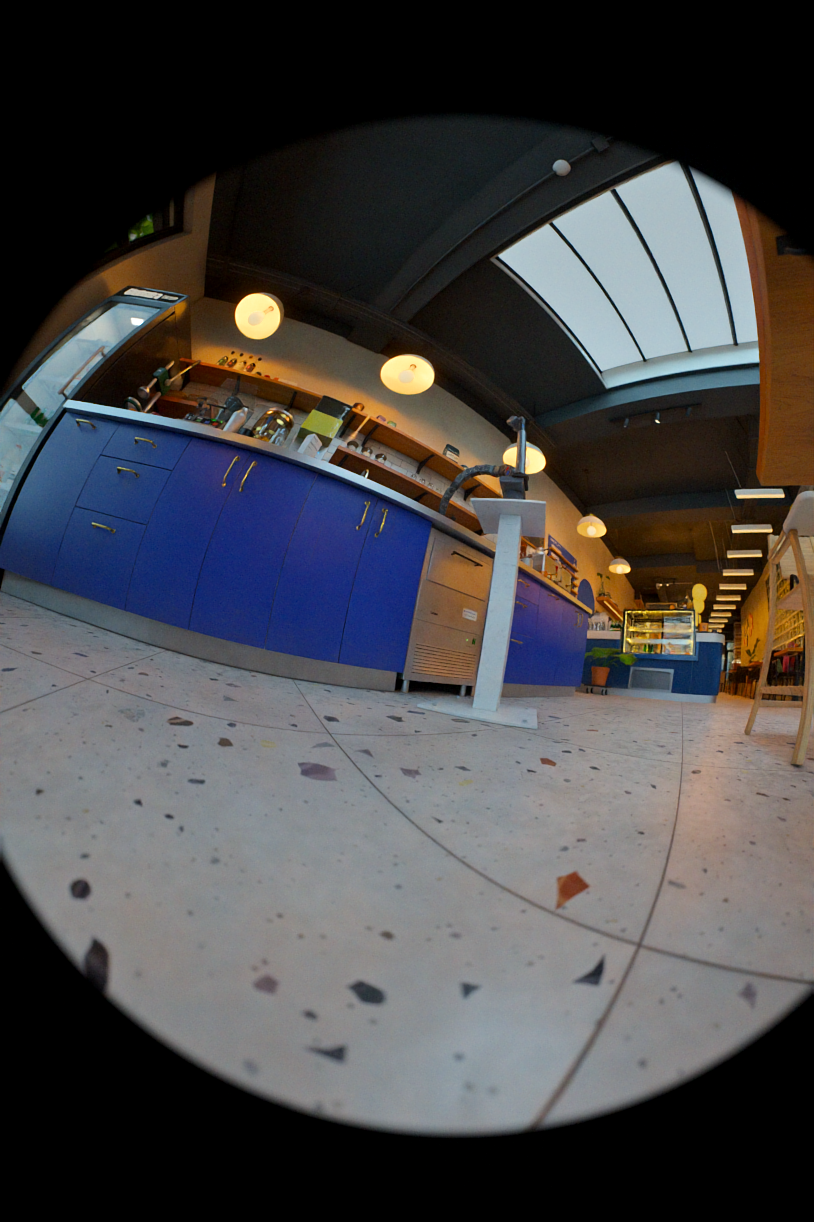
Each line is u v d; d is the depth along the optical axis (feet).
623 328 3.320
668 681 9.042
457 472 6.771
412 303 3.104
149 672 1.025
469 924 0.326
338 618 3.402
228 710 1.276
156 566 1.572
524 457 3.876
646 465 8.863
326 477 3.126
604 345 4.471
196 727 0.838
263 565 2.673
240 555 2.442
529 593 6.222
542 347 4.852
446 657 4.715
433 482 6.835
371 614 3.727
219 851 0.283
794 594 1.109
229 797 0.531
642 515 11.505
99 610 0.948
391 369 4.448
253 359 2.660
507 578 3.848
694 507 8.811
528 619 6.195
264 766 0.868
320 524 3.156
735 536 9.314
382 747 1.634
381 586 3.821
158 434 1.084
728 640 26.507
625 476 10.306
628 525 12.974
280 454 2.495
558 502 11.724
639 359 4.348
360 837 0.647
